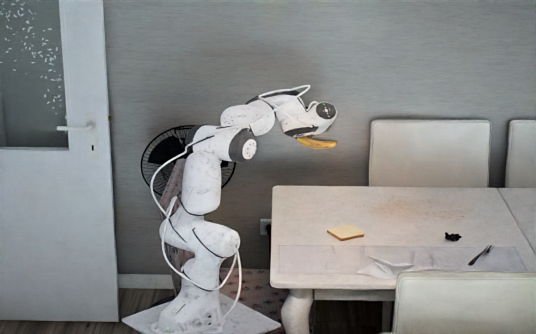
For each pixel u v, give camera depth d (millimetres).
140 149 4381
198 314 3027
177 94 4284
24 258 4188
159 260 4574
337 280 3165
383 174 4224
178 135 4352
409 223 3607
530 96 4235
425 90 4241
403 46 4175
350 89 4250
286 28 4165
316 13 4138
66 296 4247
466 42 4160
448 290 2780
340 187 3959
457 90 4236
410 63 4201
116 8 4159
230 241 2936
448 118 4282
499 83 4219
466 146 4193
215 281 3043
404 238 3479
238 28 4172
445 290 2780
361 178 4395
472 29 4140
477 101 4250
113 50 4224
